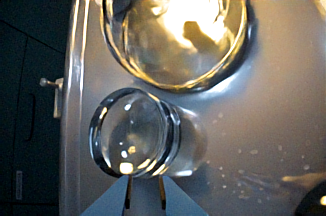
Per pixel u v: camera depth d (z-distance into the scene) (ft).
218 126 0.785
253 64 0.815
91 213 0.308
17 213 2.574
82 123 1.046
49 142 3.451
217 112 0.806
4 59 3.270
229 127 0.768
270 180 0.641
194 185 0.736
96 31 1.228
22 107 3.278
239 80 0.816
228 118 0.781
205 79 0.874
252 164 0.686
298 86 0.717
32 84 3.552
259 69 0.799
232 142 0.743
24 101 3.339
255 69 0.805
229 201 0.666
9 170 2.755
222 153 0.742
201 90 0.864
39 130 3.383
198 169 0.754
